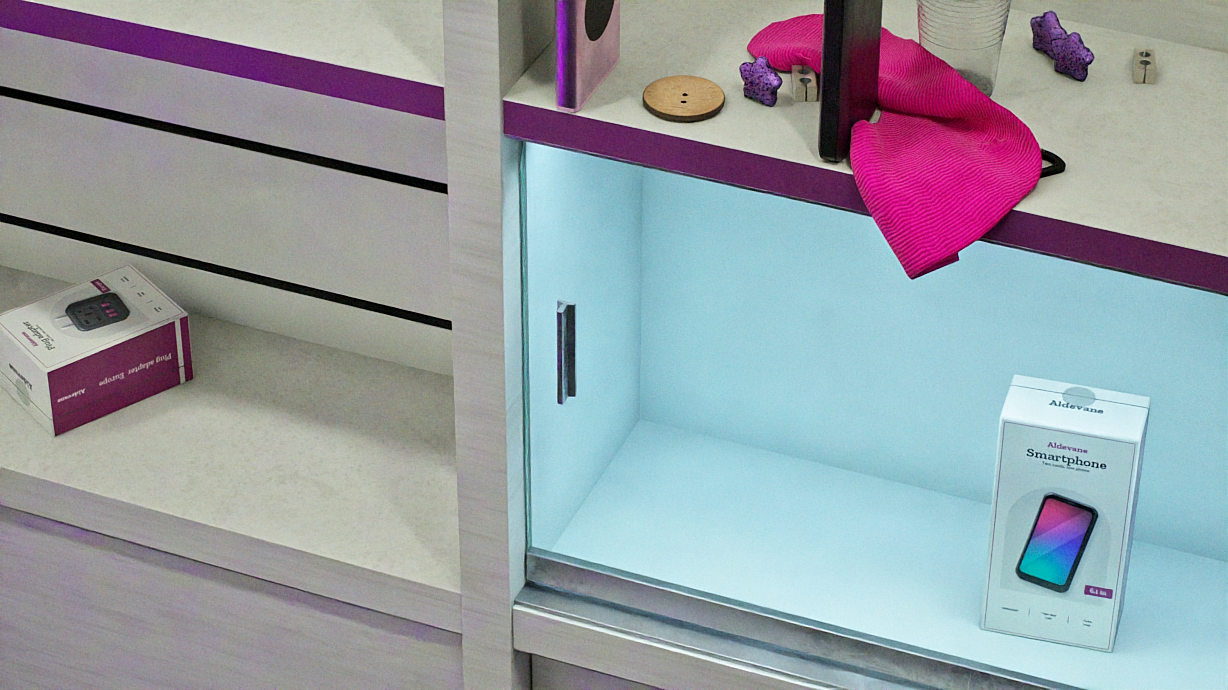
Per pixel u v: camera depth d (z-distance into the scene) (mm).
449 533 2082
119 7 1891
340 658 2119
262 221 2222
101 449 2159
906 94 1768
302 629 2118
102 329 2178
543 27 1837
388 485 2126
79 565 2174
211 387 2220
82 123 2239
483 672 2059
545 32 1842
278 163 2187
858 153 1721
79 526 2143
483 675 2061
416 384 2223
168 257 2286
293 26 1870
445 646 2072
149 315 2192
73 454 2154
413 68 1827
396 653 2094
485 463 1956
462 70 1797
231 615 2139
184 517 2096
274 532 2083
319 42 1853
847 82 1707
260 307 2268
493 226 1850
